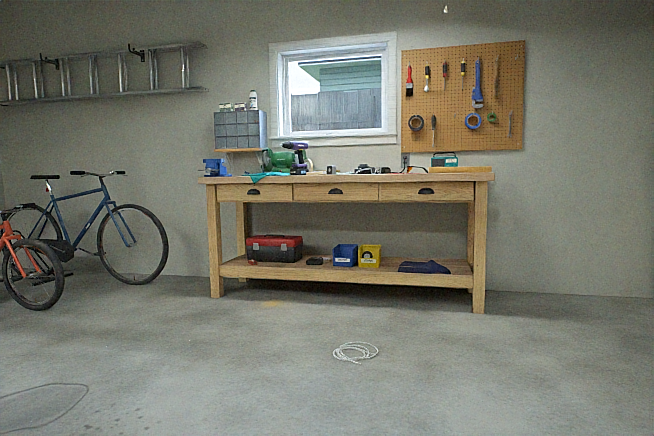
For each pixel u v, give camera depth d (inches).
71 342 92.62
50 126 158.94
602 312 106.11
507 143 120.87
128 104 149.95
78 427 61.23
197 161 145.92
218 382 73.76
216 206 121.62
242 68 138.34
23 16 156.45
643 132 113.36
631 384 70.74
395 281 111.78
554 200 120.39
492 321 101.11
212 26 139.23
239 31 137.21
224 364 80.69
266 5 134.14
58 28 153.42
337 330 97.03
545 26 116.15
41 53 148.61
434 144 125.68
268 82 136.76
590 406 64.42
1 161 166.31
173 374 76.99
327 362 80.80
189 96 143.96
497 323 99.75
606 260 118.88
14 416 64.33
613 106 114.37
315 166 136.08
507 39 118.75
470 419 61.59
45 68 156.64
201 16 139.77
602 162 116.46
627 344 86.71
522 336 91.76
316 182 111.25
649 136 113.13
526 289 124.82
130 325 102.50
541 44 116.86
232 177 116.81
